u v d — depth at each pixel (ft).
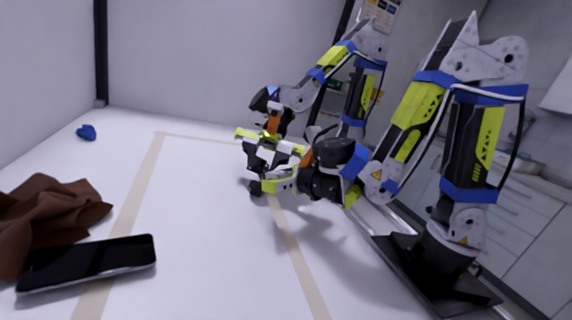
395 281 1.495
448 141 1.365
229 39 3.024
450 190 1.373
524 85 1.064
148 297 0.998
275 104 1.763
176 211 1.523
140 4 2.595
